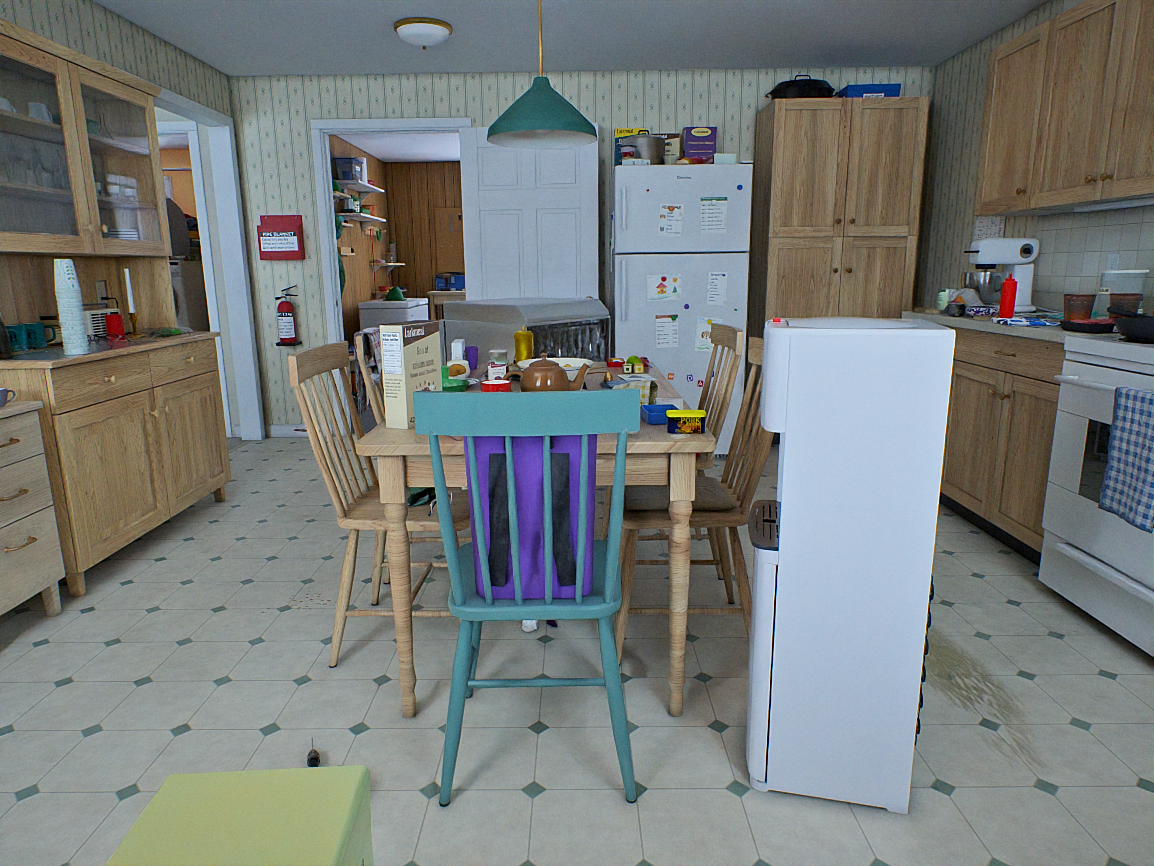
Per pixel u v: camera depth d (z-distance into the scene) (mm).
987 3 3557
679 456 1751
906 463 1415
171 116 4765
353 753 1785
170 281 3546
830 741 1573
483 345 3793
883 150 4364
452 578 1524
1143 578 2107
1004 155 3396
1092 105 2817
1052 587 2530
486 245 4844
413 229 8697
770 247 4480
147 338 3273
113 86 3090
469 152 4729
